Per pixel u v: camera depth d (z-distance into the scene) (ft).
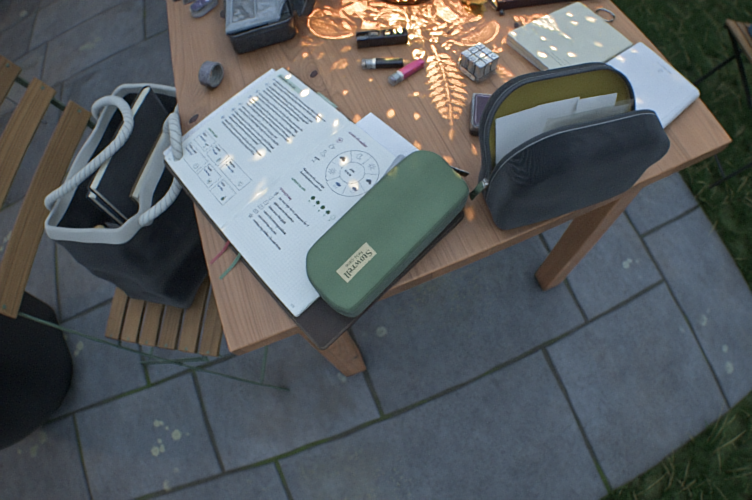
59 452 3.473
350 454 3.539
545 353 3.847
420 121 1.872
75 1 6.534
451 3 2.202
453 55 2.032
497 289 4.088
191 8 2.217
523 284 4.098
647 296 3.999
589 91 1.522
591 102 1.493
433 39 2.081
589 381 3.708
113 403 3.703
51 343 3.580
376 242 1.507
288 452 3.561
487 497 3.351
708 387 3.592
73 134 2.349
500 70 1.988
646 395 3.618
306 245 1.621
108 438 3.560
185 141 1.841
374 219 1.510
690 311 3.912
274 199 1.703
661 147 1.289
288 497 3.400
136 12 6.118
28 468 3.380
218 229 1.689
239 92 1.947
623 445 3.453
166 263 2.130
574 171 1.248
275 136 1.826
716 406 3.509
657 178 1.793
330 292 1.452
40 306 3.774
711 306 3.917
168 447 3.546
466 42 2.069
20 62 5.941
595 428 3.534
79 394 3.726
